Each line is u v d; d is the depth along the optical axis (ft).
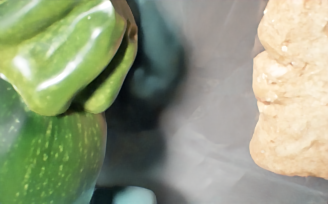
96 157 0.394
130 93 0.474
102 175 0.523
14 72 0.353
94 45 0.344
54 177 0.373
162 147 0.505
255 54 0.454
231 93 0.474
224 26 0.440
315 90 0.446
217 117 0.488
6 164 0.358
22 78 0.351
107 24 0.344
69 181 0.382
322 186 0.532
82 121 0.379
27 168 0.362
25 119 0.357
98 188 0.479
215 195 0.537
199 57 0.455
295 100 0.452
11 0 0.342
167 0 0.428
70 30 0.351
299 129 0.465
